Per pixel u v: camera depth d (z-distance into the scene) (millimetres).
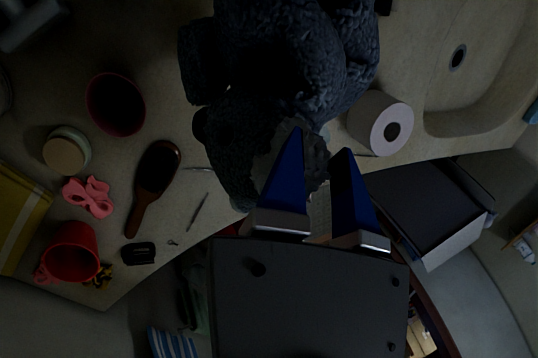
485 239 1249
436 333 1675
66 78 88
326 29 51
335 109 108
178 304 1058
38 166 143
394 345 129
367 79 86
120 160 209
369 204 108
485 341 1307
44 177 159
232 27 56
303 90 84
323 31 52
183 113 191
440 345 1679
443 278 1468
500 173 819
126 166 224
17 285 252
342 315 105
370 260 106
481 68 217
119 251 370
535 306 1027
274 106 87
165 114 181
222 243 72
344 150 94
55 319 339
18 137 103
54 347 321
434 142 351
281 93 88
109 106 135
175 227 398
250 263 79
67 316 377
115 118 147
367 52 70
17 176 126
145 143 207
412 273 1524
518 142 426
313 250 90
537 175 615
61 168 146
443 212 786
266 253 81
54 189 182
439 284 1467
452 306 1415
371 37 61
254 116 89
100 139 166
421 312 1788
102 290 437
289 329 94
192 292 1078
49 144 116
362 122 252
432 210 823
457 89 276
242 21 52
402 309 128
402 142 280
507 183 815
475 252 1426
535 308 1032
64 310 371
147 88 140
